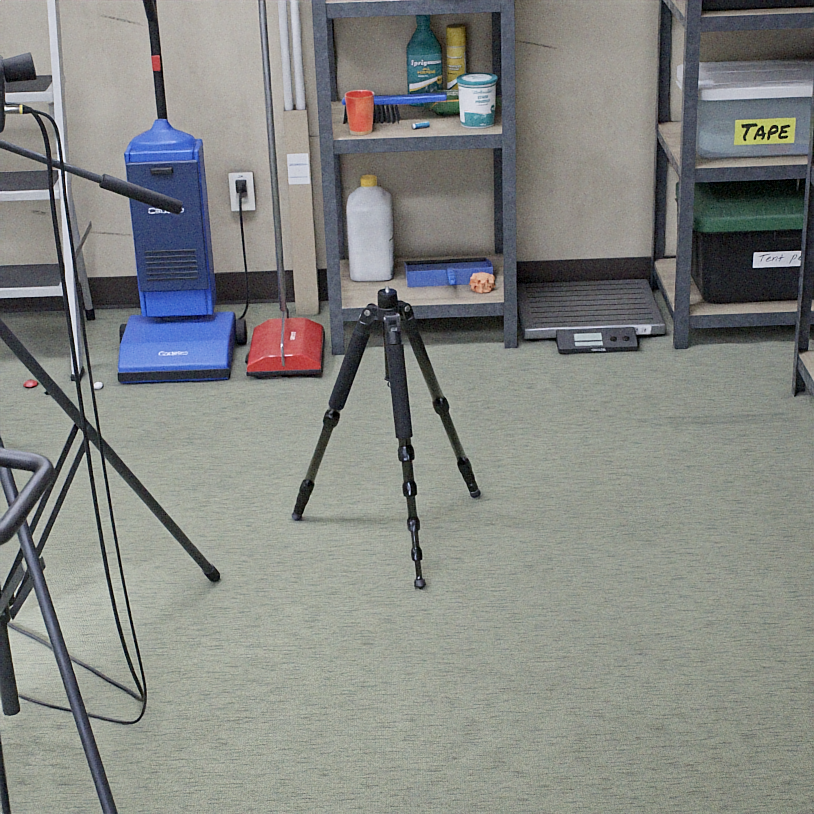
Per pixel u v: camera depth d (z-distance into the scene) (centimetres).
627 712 310.3
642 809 284.9
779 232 455.6
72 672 261.3
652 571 355.8
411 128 448.7
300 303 494.1
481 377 450.2
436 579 355.8
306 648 333.4
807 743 299.9
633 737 303.3
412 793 290.9
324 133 440.5
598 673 322.1
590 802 287.1
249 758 301.5
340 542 371.6
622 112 482.8
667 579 352.6
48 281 456.9
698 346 464.3
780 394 434.0
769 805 284.7
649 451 406.9
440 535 372.9
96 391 450.5
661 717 308.5
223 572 361.5
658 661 325.1
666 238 499.4
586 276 503.8
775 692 314.4
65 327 493.1
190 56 473.9
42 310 505.2
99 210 492.8
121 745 306.4
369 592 352.0
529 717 309.9
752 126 442.9
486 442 414.4
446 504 386.0
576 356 460.9
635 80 478.9
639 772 294.1
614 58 476.1
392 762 299.0
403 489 350.2
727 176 442.4
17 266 468.7
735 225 451.6
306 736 306.9
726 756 297.3
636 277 504.2
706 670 321.8
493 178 490.6
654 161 487.0
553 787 291.1
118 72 475.5
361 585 354.6
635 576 354.2
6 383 457.4
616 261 501.9
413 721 310.0
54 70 445.5
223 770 298.6
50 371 463.9
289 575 359.4
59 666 261.1
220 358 452.1
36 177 460.1
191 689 321.9
